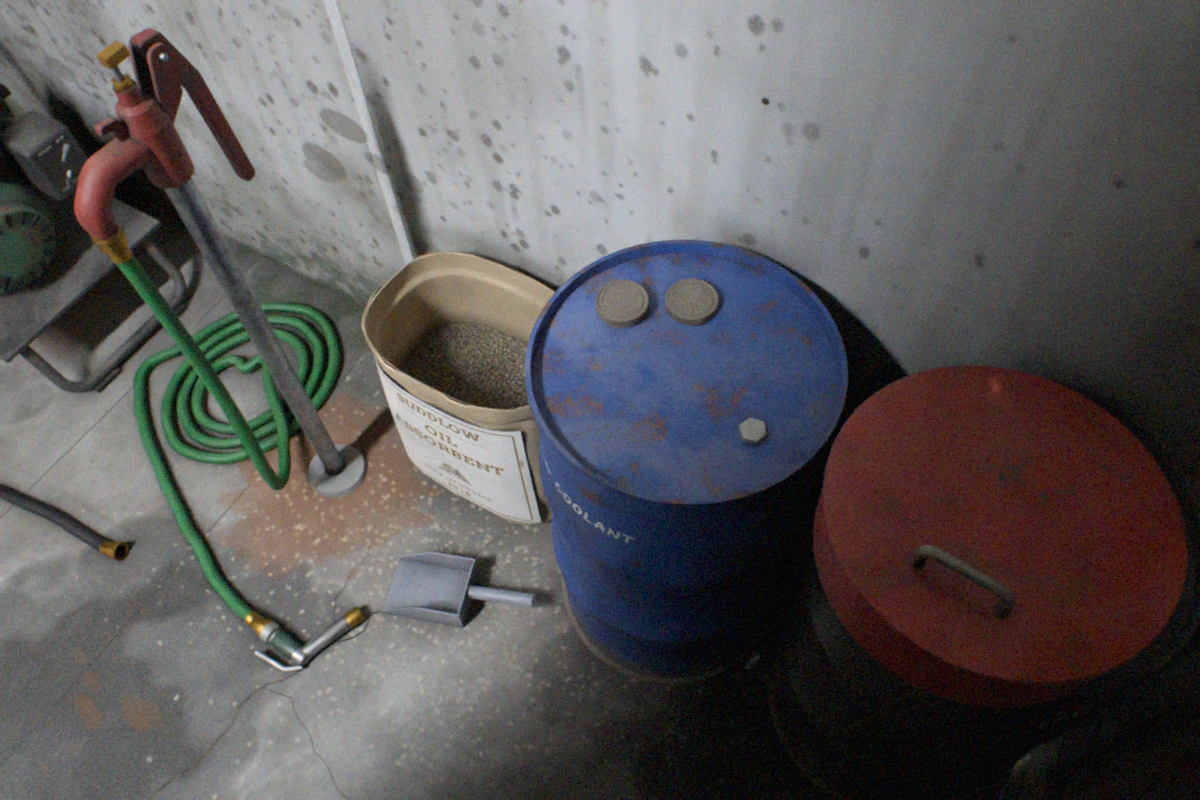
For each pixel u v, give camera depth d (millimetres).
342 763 1511
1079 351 1052
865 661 1061
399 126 1418
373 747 1523
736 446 1055
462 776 1496
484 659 1592
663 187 1210
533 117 1241
